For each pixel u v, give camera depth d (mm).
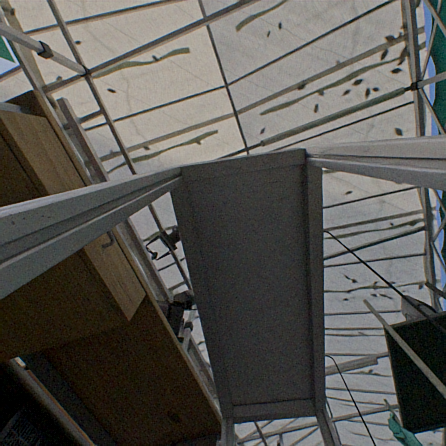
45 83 1896
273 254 630
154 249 2445
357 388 3503
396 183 2229
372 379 3311
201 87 2252
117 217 228
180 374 748
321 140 2269
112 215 220
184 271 2373
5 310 524
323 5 1851
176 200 542
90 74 1799
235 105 2375
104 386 765
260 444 3549
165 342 704
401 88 1793
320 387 745
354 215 2453
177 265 2322
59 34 1869
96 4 1886
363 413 3116
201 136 2330
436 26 1526
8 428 783
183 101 2235
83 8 1869
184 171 520
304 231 608
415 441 1593
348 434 3991
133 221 2328
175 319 863
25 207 134
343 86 2020
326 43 1959
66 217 162
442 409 2004
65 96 1951
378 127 2086
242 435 3424
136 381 758
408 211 2289
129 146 2159
